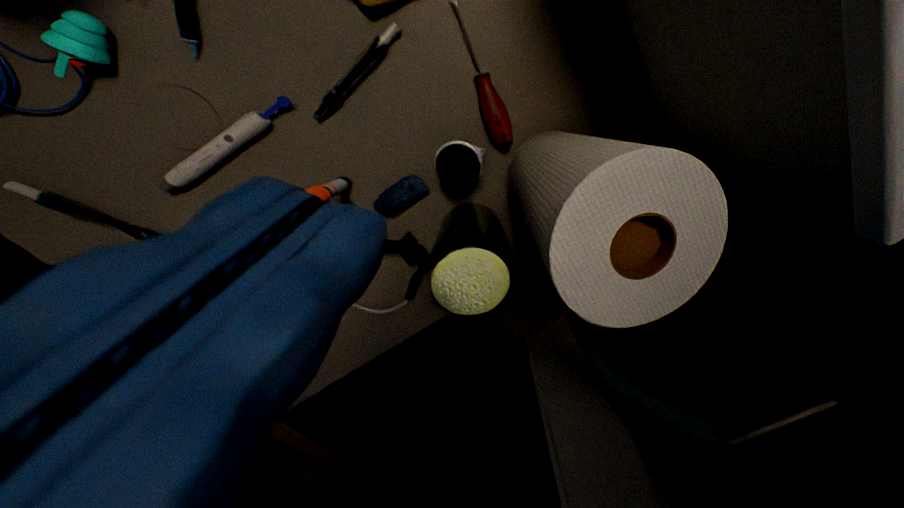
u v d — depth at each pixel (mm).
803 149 190
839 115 160
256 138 298
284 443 1281
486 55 317
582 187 152
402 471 1708
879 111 128
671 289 189
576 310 178
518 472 1932
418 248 360
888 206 146
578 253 165
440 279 246
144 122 276
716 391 713
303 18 275
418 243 370
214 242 52
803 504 511
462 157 298
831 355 275
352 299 69
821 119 170
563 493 694
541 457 1930
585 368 940
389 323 399
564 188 164
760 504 534
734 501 552
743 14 177
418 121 324
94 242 299
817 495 511
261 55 277
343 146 317
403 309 396
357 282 67
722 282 395
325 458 1356
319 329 52
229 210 58
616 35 282
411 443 1651
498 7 304
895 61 117
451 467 1783
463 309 262
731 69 205
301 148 309
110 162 280
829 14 141
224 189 307
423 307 401
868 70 124
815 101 167
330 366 401
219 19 263
